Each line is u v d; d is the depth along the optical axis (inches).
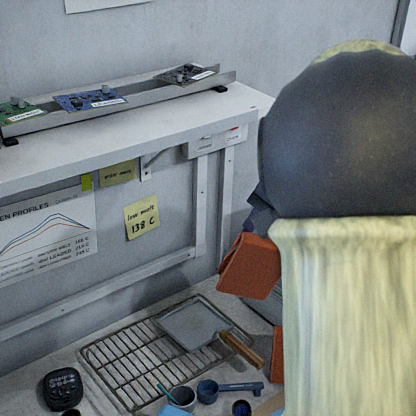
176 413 34.82
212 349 46.12
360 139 10.42
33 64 35.94
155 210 46.90
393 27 56.08
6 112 31.97
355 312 10.76
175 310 47.01
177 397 40.33
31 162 29.72
